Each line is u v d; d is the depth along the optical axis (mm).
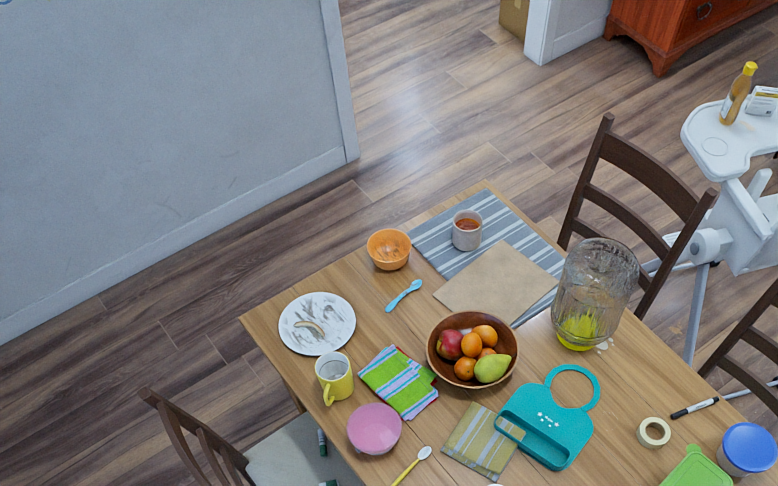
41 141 1848
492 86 2932
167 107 2017
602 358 1414
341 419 1337
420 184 2655
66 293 2295
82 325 2326
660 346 1431
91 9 1667
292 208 2586
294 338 1409
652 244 1607
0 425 2147
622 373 1399
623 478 1293
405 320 1447
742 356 2321
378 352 1409
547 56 2979
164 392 2212
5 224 1968
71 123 1864
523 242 1548
